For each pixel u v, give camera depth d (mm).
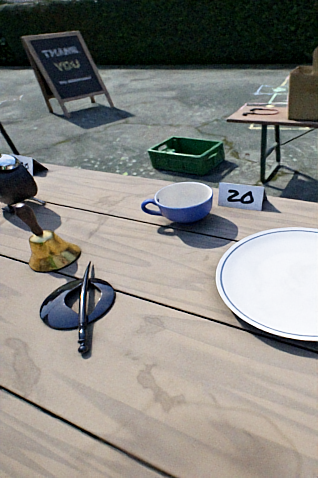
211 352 335
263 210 556
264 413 282
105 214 584
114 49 6632
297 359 322
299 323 348
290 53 5444
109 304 395
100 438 276
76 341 358
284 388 299
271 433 269
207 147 2320
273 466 250
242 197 560
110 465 258
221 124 3030
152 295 408
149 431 276
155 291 414
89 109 3849
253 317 352
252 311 363
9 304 411
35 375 327
